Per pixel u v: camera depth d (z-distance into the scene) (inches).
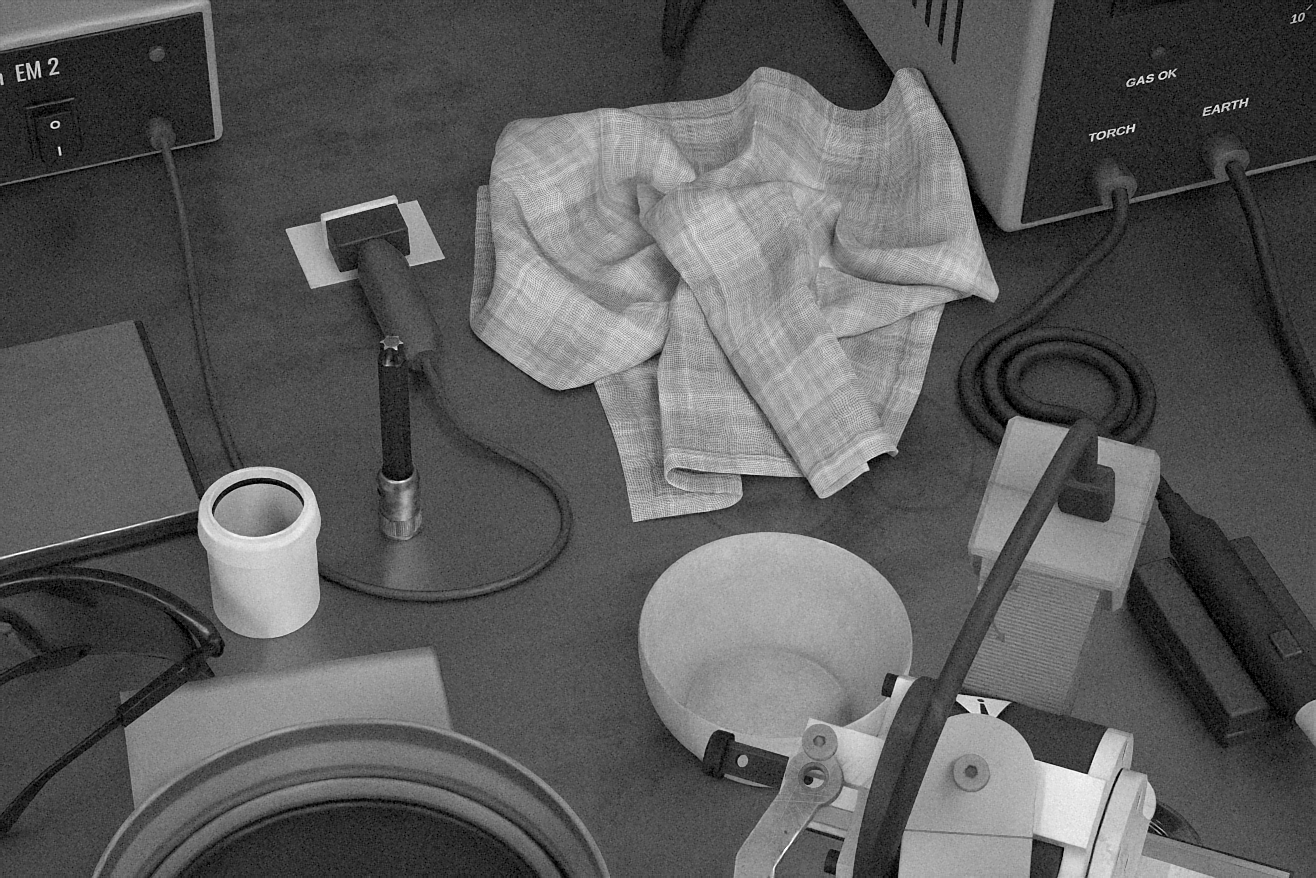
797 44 55.18
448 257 50.71
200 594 45.15
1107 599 26.61
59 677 43.91
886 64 54.84
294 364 48.75
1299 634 44.21
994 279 50.25
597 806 42.53
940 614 45.32
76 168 51.57
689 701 43.74
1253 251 51.46
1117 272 50.97
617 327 48.50
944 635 45.02
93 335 48.63
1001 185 50.43
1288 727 43.82
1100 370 49.24
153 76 50.69
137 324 49.14
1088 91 49.14
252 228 51.09
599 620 45.02
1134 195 51.32
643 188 51.45
